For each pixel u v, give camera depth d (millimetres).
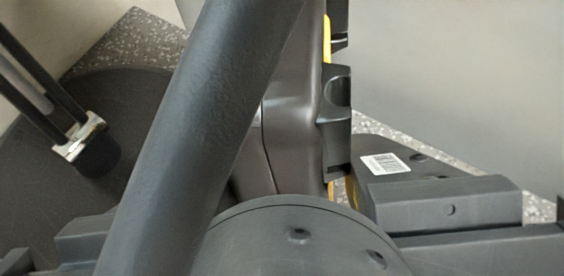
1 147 353
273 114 146
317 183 174
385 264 88
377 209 120
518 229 112
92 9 403
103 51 413
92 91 367
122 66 380
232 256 86
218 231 100
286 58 152
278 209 100
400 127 417
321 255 83
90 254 125
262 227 94
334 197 322
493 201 118
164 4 472
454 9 286
